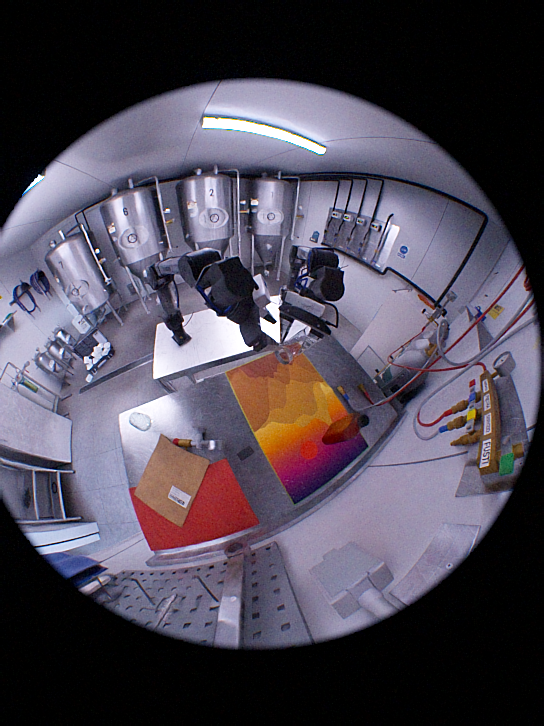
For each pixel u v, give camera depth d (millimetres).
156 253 1631
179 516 306
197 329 780
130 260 1456
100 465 921
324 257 282
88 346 1536
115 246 1225
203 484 385
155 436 462
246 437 487
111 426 1199
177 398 558
